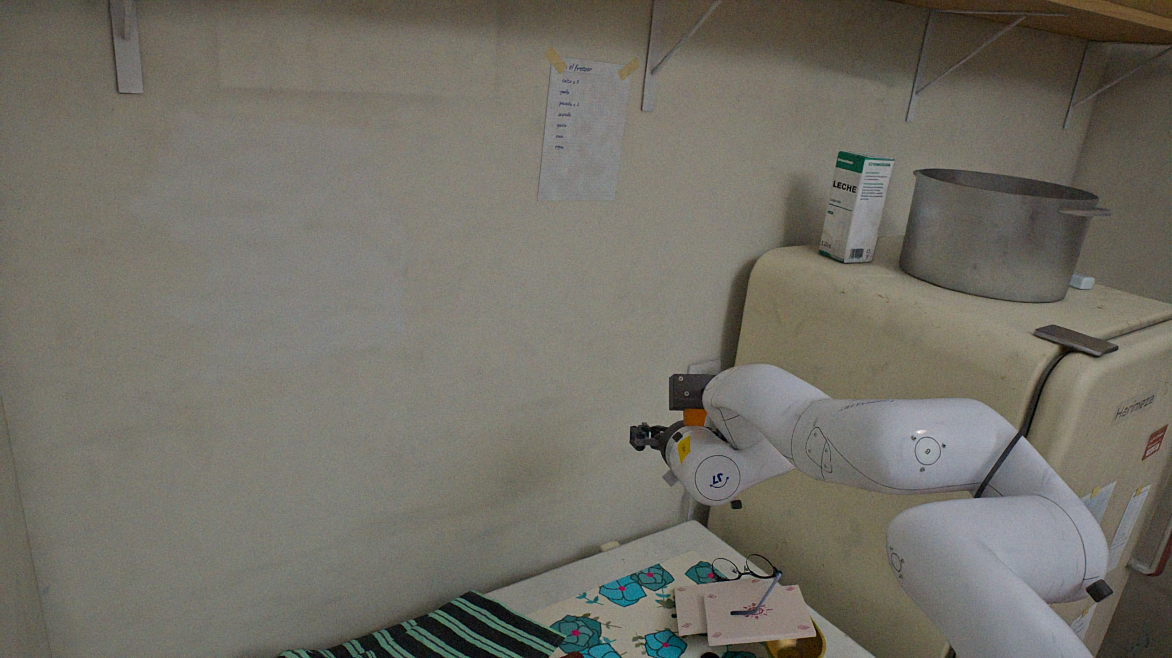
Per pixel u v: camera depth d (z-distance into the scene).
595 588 1.306
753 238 1.483
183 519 1.024
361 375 1.104
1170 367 1.168
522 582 1.308
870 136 1.584
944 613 0.539
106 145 0.835
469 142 1.080
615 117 1.205
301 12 0.902
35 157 0.803
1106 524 1.250
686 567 1.381
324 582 1.184
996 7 1.392
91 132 0.824
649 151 1.268
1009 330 1.098
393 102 1.000
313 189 0.979
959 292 1.262
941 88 1.670
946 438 0.651
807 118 1.458
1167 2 1.469
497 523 1.349
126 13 0.774
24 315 0.844
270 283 0.987
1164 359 1.138
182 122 0.870
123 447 0.950
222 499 1.046
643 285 1.359
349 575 1.207
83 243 0.854
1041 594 0.572
